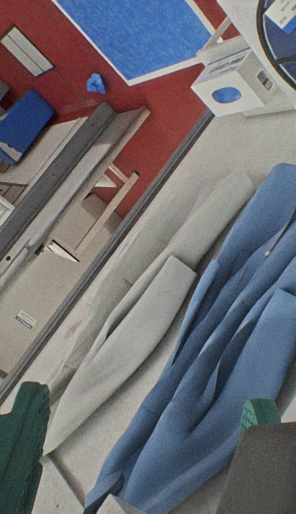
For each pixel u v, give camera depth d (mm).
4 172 4378
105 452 1271
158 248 1618
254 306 1061
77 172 3271
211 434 996
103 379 1353
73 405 1333
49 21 2978
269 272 1137
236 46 1572
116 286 1531
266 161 1595
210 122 2072
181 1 2128
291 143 1561
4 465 160
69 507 1208
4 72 4174
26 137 4107
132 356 1346
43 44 3286
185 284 1369
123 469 1058
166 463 1002
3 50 3786
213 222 1429
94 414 1398
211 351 1076
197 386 1056
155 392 1100
